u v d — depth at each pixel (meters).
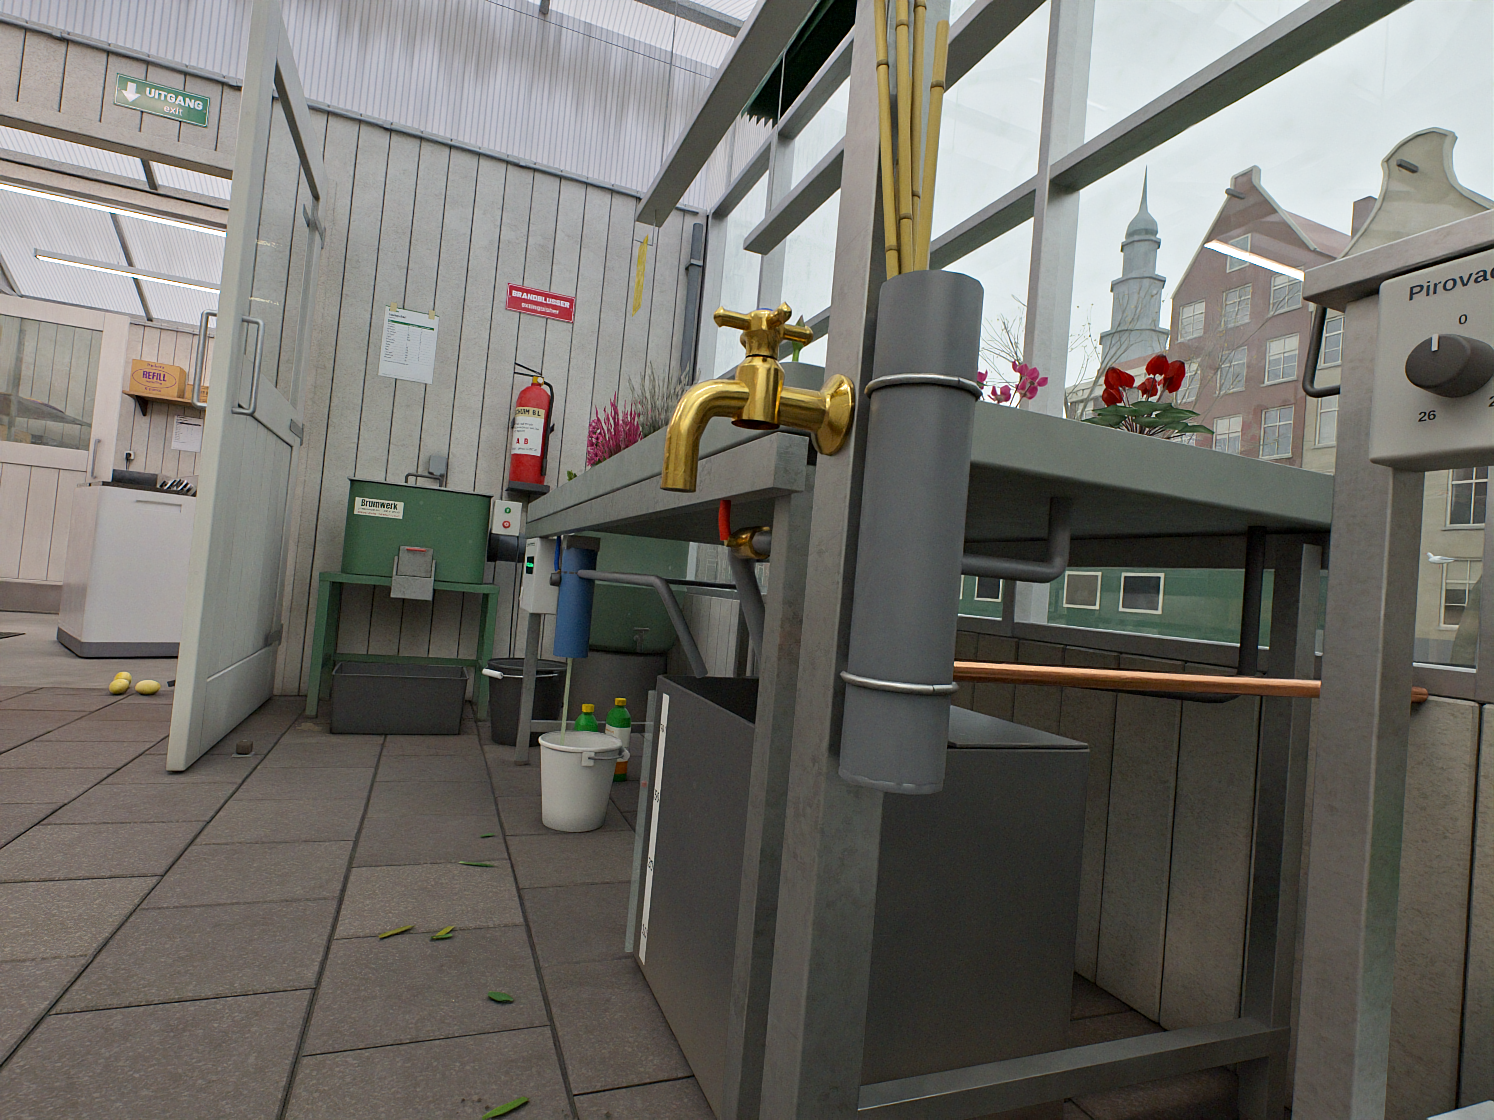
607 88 3.601
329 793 1.908
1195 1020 1.105
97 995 0.997
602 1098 0.889
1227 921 1.076
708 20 3.568
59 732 2.242
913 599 0.444
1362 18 1.084
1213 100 1.280
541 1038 0.991
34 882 1.298
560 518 1.742
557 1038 1.004
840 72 2.625
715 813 0.937
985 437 0.726
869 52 0.536
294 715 2.748
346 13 3.198
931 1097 0.743
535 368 3.444
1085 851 1.311
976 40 1.380
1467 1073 0.823
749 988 0.675
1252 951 0.956
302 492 3.106
